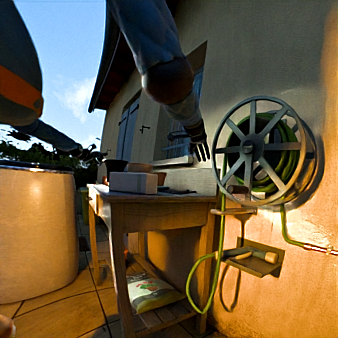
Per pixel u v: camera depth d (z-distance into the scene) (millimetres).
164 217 688
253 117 552
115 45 1723
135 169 815
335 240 535
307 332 570
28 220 887
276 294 694
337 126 519
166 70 227
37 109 217
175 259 1259
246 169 564
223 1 909
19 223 870
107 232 2633
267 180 538
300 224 639
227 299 898
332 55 508
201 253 872
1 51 174
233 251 730
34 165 901
